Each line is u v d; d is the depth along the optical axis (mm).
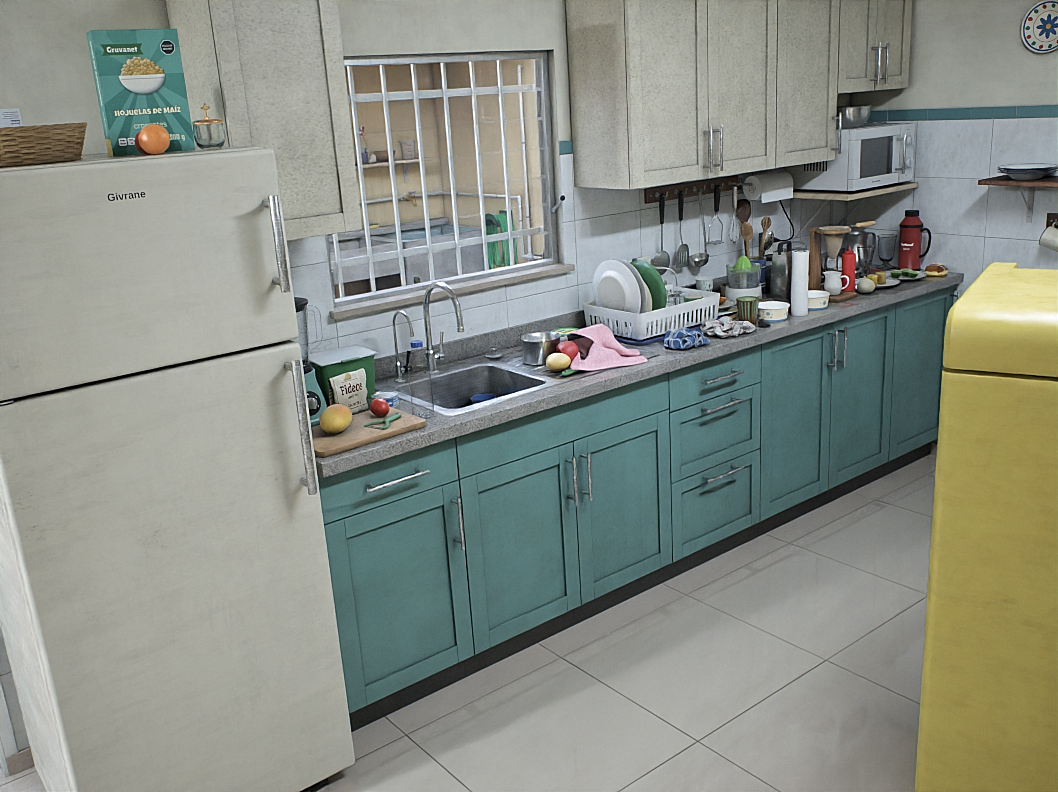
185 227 2165
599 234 3874
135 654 2281
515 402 3002
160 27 2729
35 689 2388
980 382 2080
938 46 4317
